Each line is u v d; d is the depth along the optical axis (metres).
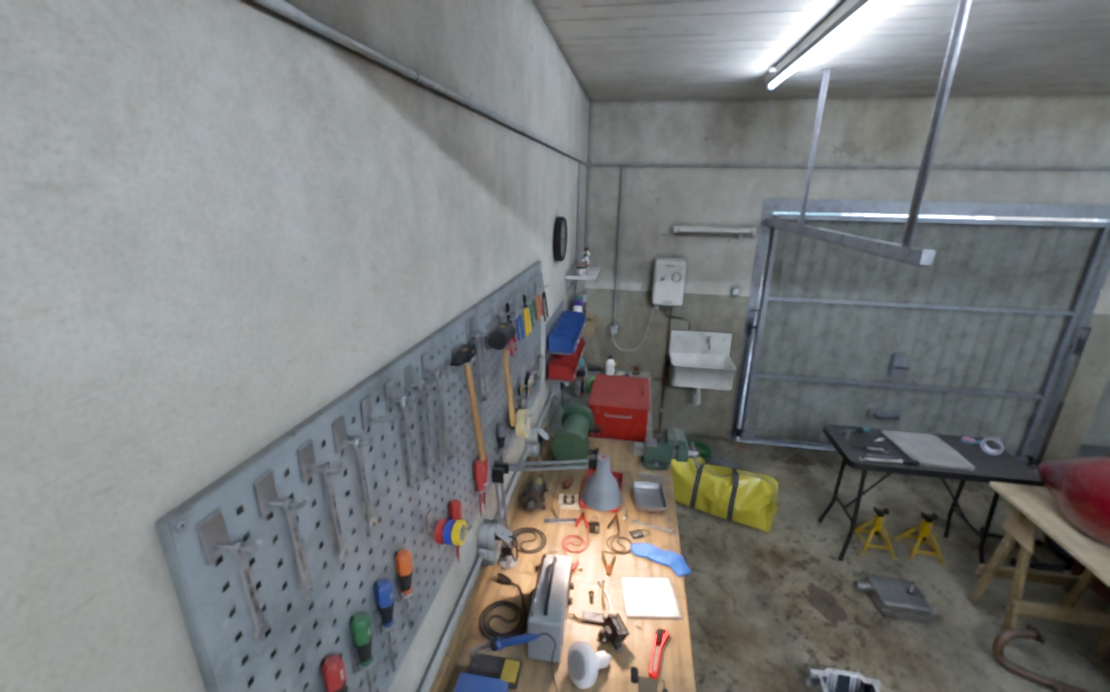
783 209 3.683
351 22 0.707
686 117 3.608
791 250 3.773
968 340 3.749
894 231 3.595
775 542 3.080
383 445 0.860
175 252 0.461
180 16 0.451
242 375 0.552
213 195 0.498
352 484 0.769
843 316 3.851
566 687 1.283
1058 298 3.553
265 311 0.580
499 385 1.610
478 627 1.454
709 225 3.815
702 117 3.589
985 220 3.448
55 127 0.361
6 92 0.332
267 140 0.565
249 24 0.528
